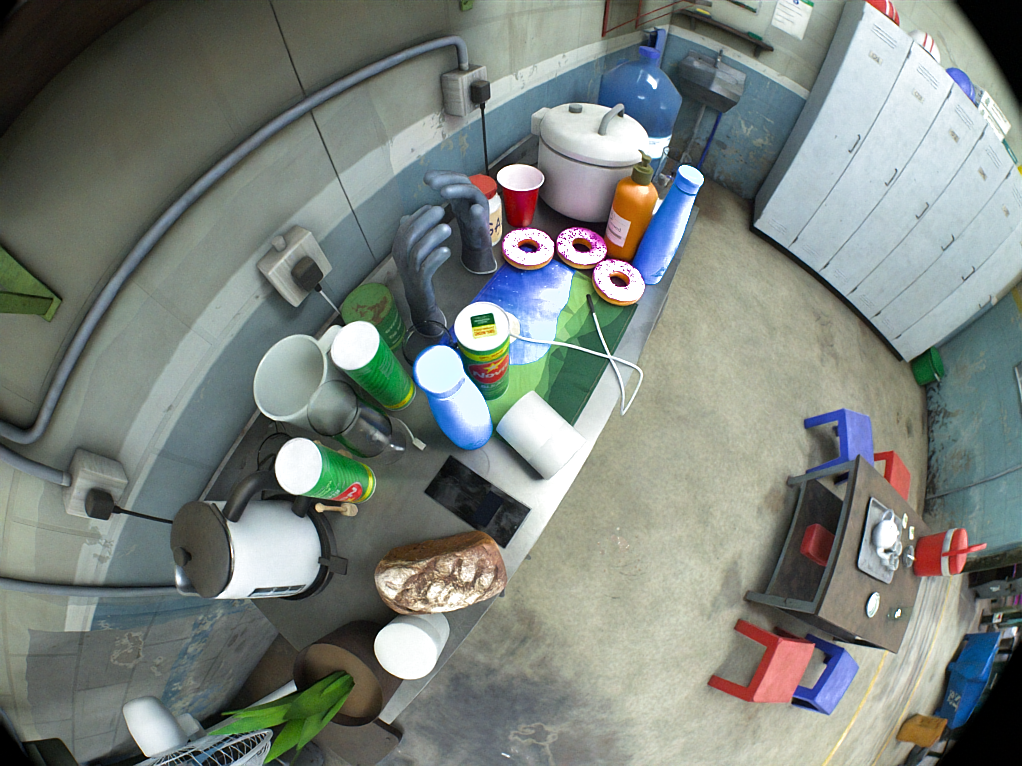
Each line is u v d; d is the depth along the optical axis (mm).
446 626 399
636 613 1016
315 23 232
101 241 177
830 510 933
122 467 280
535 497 487
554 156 564
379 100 397
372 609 424
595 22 673
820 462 1150
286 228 406
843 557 603
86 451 222
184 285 305
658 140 798
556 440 438
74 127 85
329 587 438
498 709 887
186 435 394
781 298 1539
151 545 363
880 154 669
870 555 569
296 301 447
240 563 277
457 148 618
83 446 219
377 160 474
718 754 622
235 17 153
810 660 734
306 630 405
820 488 982
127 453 294
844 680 459
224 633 649
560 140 528
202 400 403
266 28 192
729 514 1128
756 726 646
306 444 355
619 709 842
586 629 1010
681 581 1046
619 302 587
